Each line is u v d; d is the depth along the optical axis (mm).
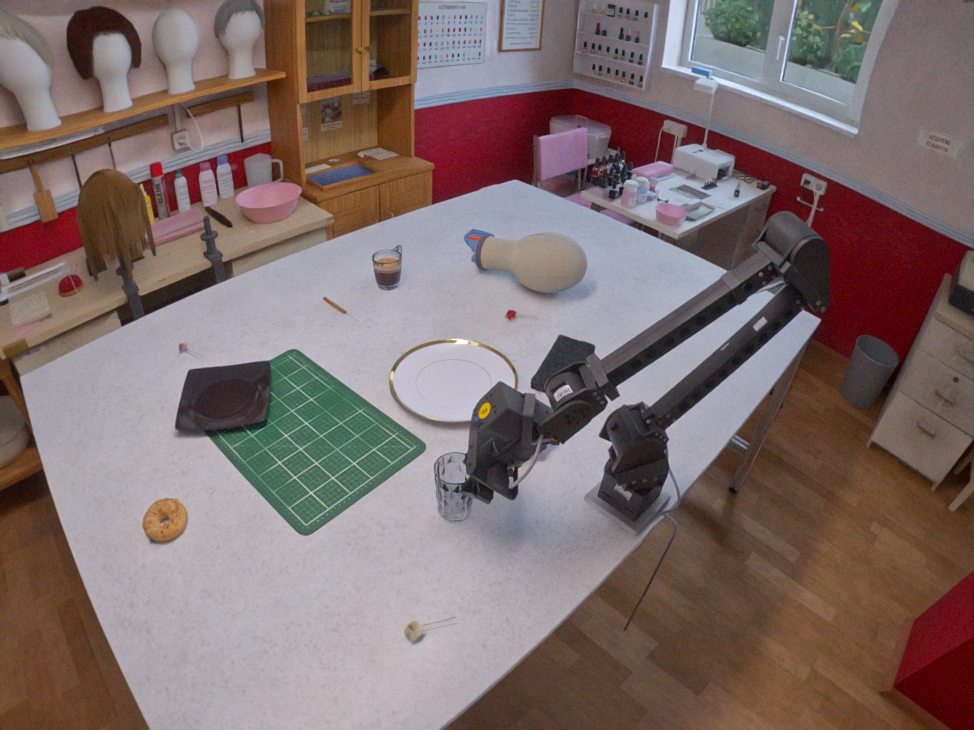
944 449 1926
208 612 776
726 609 1650
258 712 664
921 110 1914
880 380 2328
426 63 2484
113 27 1317
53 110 1358
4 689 1243
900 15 1822
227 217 1924
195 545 869
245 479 994
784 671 1458
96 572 792
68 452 988
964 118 1813
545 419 801
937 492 2030
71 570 1551
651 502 984
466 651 775
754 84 2639
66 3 1356
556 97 3235
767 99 2433
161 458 1010
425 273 1601
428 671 746
